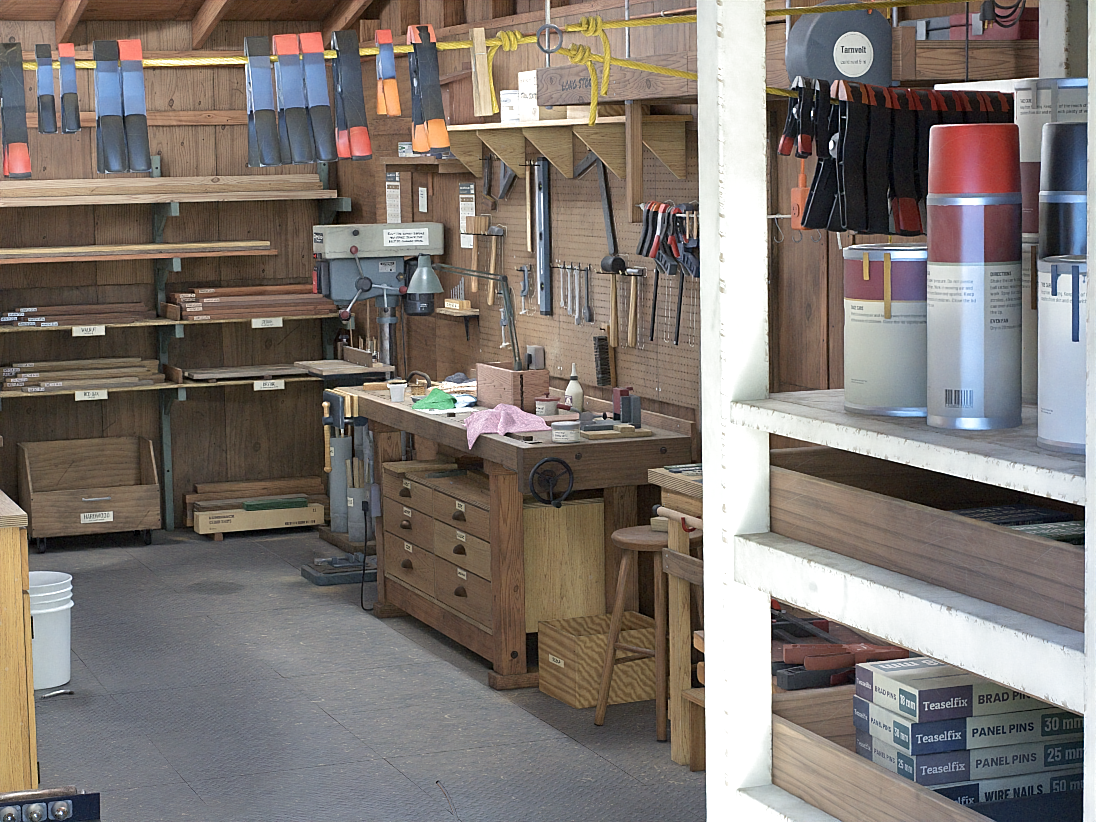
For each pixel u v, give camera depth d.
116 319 10.811
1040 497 1.956
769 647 1.862
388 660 8.336
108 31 11.066
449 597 8.331
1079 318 1.466
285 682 8.019
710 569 1.866
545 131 8.450
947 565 1.605
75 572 10.249
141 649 8.607
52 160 11.028
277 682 8.021
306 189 11.304
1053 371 1.488
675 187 7.661
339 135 2.770
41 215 11.034
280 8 11.163
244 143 11.356
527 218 8.931
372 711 7.575
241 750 7.109
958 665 1.527
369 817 6.361
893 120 3.033
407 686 7.922
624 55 8.057
